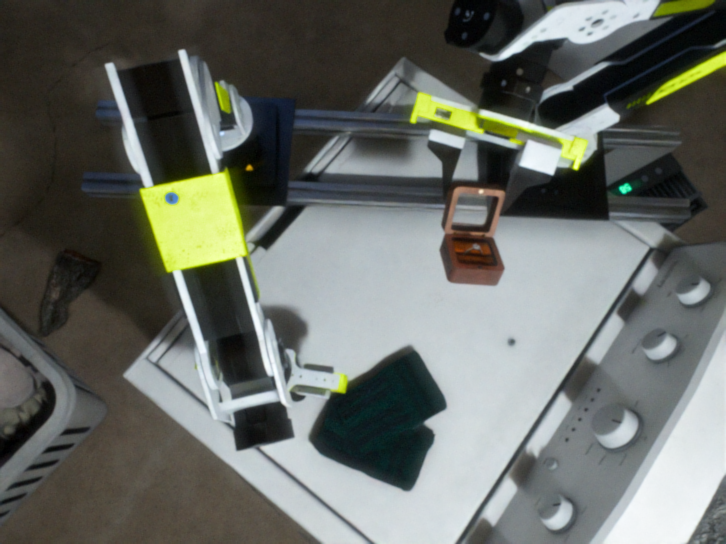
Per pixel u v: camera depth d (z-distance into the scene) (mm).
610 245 905
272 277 881
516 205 882
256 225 904
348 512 790
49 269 1913
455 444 817
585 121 733
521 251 900
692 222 2001
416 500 795
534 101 596
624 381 786
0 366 1383
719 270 792
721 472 662
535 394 839
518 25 540
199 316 519
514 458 826
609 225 915
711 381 692
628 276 892
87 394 1663
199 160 469
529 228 911
